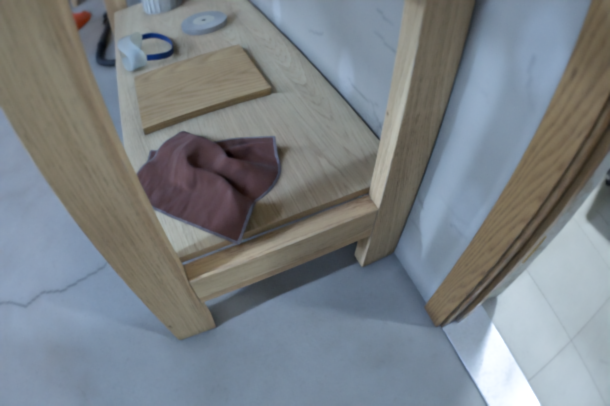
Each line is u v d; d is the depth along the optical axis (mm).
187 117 781
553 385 641
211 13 1088
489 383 664
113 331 751
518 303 775
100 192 366
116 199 385
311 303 800
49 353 703
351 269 847
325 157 712
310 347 741
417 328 757
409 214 744
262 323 773
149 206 445
